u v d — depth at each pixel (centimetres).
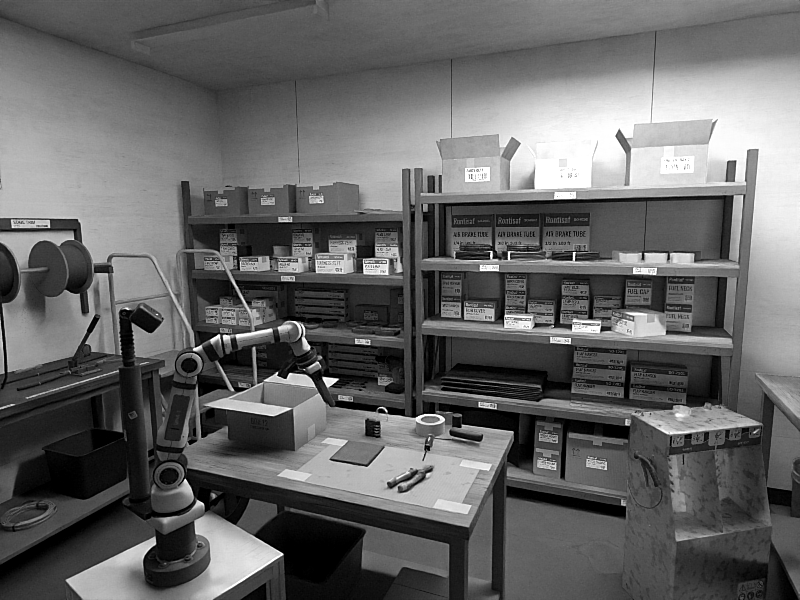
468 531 134.9
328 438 191.9
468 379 315.3
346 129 370.4
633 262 269.8
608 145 308.0
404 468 167.5
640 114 299.5
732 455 224.8
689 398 302.6
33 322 284.2
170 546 136.4
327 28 282.2
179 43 302.6
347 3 251.0
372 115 361.5
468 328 304.0
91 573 140.0
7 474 275.0
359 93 362.9
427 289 363.8
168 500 134.5
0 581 241.5
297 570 213.5
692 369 307.5
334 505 149.8
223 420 391.3
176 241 375.5
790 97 272.4
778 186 279.5
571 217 310.8
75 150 302.3
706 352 258.6
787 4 257.5
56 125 291.4
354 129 368.1
